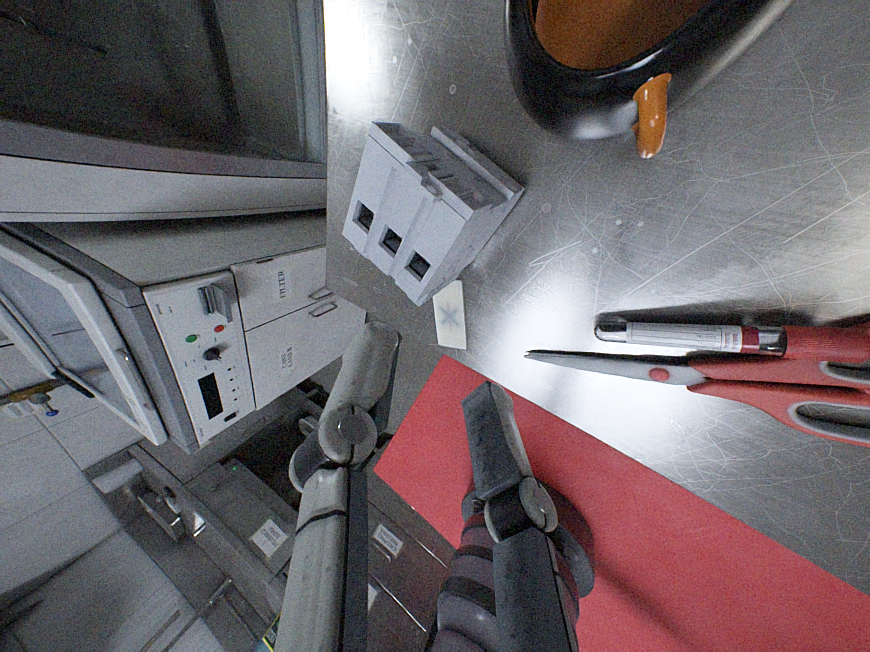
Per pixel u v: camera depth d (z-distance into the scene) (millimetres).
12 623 1609
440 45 206
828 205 159
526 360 270
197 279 771
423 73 217
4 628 1595
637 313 212
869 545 213
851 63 145
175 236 886
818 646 367
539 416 416
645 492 385
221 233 970
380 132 149
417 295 188
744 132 160
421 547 1526
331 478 51
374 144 153
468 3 191
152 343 752
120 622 1619
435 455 574
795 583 349
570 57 169
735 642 414
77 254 721
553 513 78
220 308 826
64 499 1541
